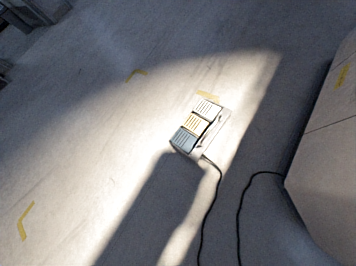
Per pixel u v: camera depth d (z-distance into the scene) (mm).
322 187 285
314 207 317
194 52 926
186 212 568
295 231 451
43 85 1405
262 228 478
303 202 353
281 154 547
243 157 584
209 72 820
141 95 917
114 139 838
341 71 433
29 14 2080
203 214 547
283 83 658
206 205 556
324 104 431
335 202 256
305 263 418
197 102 762
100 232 642
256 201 512
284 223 466
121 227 622
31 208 822
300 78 643
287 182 410
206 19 1026
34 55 1824
